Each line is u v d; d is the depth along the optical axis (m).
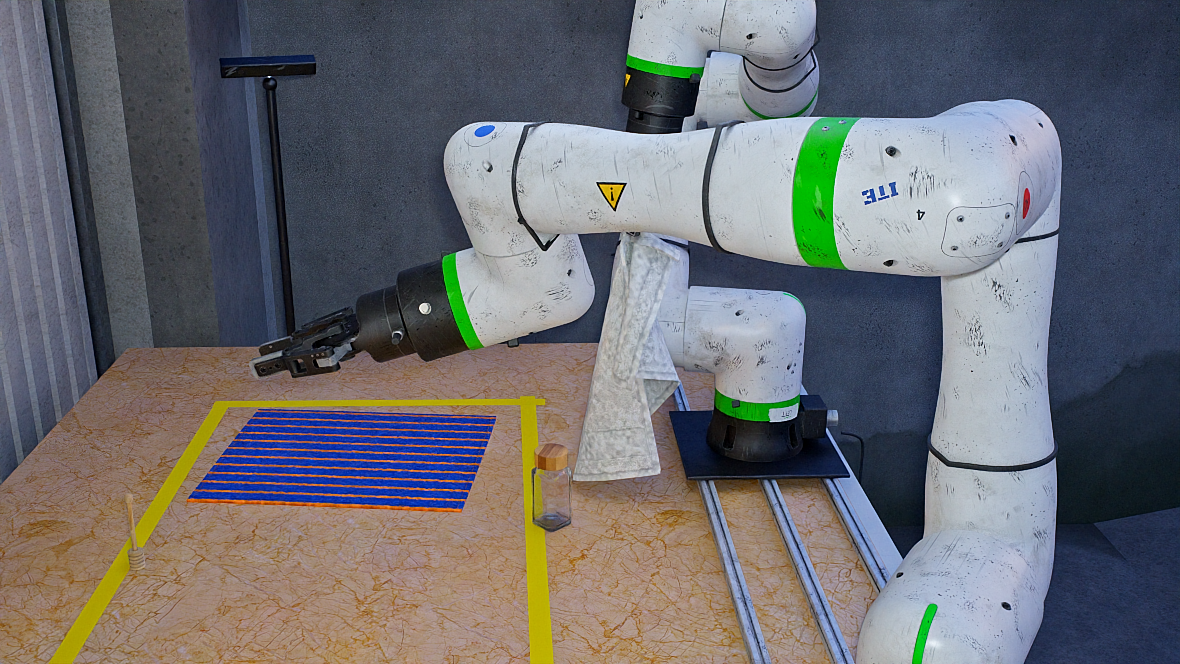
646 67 1.503
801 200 0.914
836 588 1.524
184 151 2.507
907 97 3.073
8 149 2.177
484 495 1.763
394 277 3.191
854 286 3.247
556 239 1.144
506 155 1.076
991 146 0.868
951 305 1.086
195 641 1.408
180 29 2.420
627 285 1.631
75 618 1.453
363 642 1.407
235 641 1.408
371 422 2.005
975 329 1.070
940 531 1.138
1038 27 3.023
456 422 2.006
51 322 2.362
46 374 2.336
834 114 3.081
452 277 1.179
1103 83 3.078
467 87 3.023
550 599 1.497
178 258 2.586
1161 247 3.240
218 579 1.539
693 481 1.810
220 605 1.481
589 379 2.204
